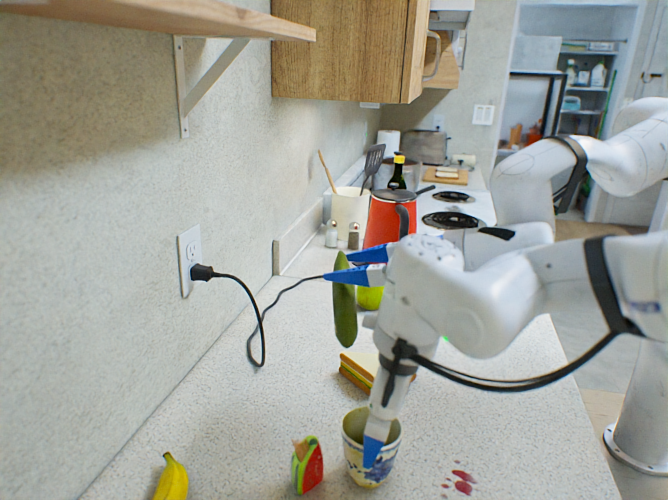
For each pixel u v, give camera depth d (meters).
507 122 4.820
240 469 0.662
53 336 0.542
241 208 1.022
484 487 0.649
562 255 0.468
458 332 0.432
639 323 0.355
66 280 0.551
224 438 0.715
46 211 0.511
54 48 0.496
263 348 0.840
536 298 0.462
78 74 0.532
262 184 1.127
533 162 0.596
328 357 0.924
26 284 0.497
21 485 0.522
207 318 0.924
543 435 0.747
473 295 0.426
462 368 0.907
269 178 1.168
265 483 0.642
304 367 0.890
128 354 0.686
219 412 0.768
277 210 1.256
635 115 0.700
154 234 0.714
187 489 0.600
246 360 0.904
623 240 0.378
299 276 1.270
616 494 0.647
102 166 0.587
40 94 0.486
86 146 0.557
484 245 0.590
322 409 0.784
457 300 0.434
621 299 0.407
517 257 0.494
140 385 0.725
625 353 2.652
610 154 0.603
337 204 1.508
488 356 0.426
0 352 0.476
